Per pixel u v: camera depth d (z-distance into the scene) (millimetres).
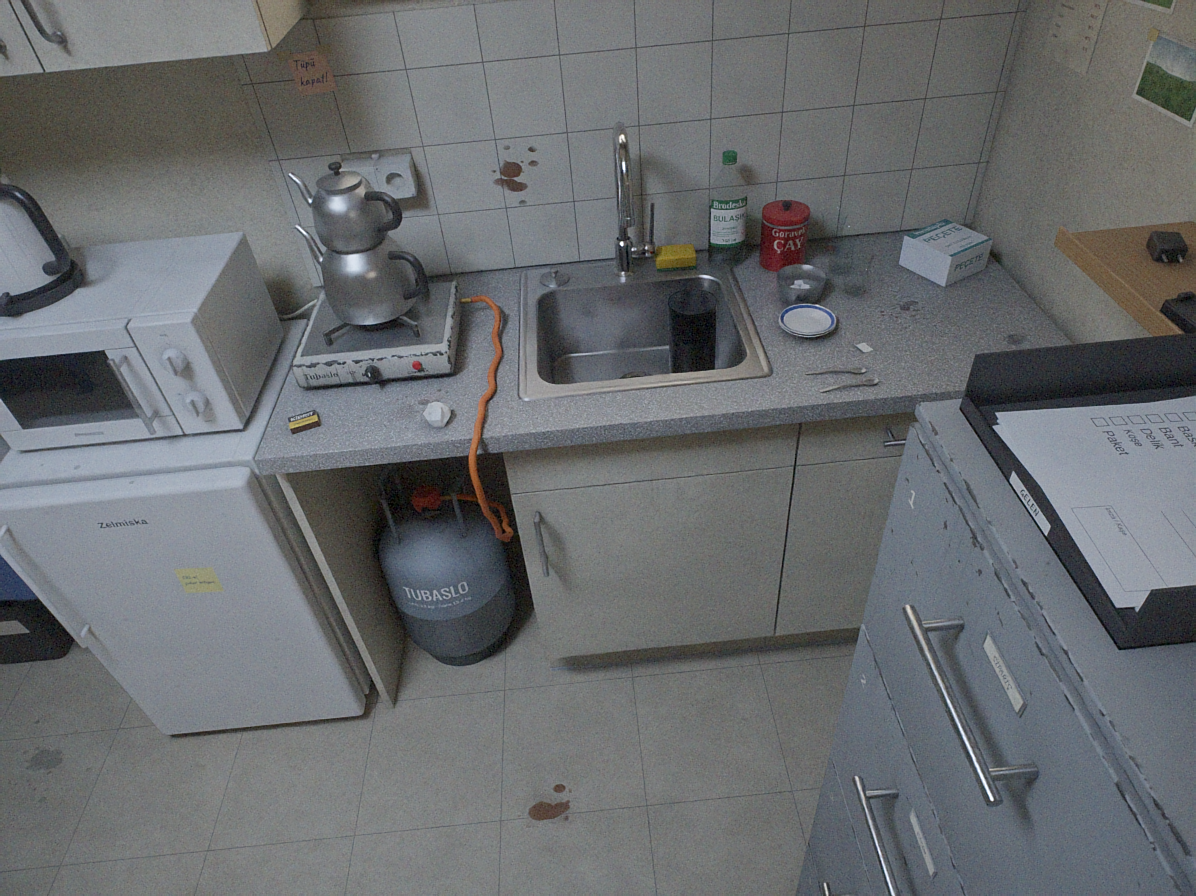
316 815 1806
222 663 1759
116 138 1582
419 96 1565
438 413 1388
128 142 1589
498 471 2248
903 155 1715
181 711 1872
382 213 1424
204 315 1391
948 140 1700
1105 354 675
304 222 1718
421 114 1588
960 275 1649
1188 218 1184
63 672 2151
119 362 1359
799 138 1674
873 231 1830
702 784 1799
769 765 1822
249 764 1912
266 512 1496
